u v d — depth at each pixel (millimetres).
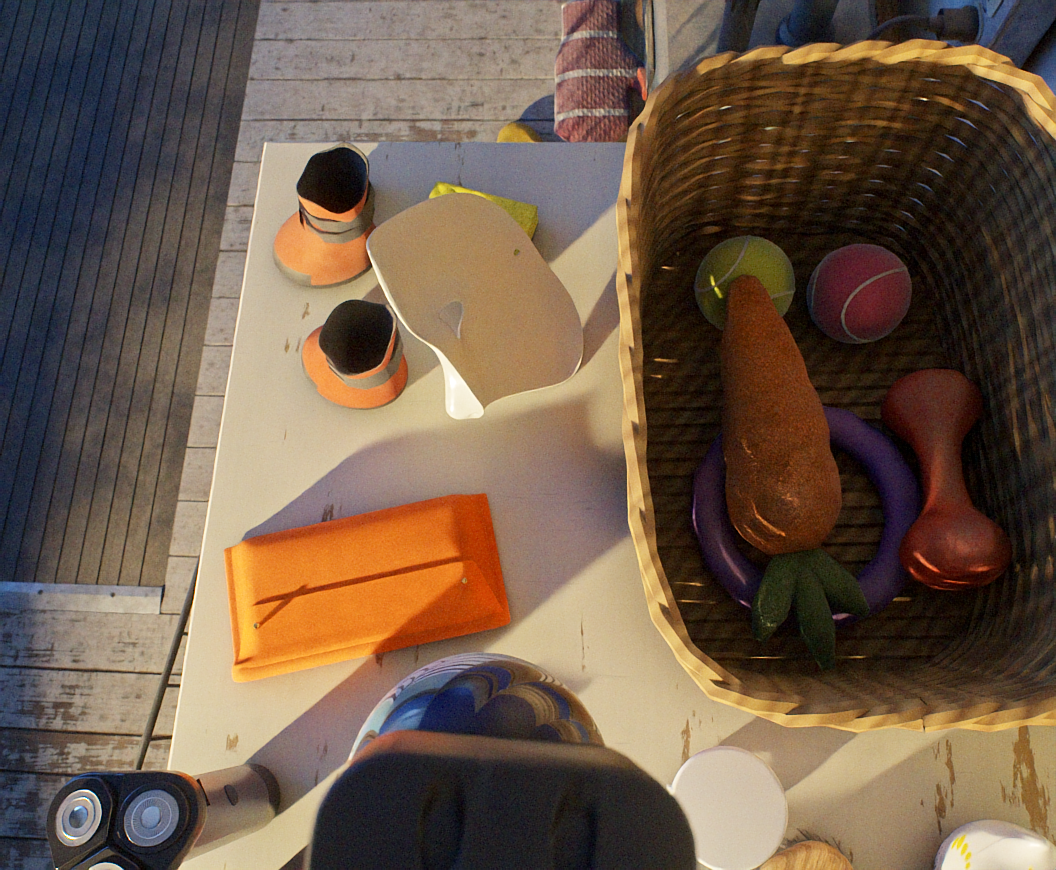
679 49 826
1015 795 508
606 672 541
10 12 1536
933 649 526
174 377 1314
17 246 1398
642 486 399
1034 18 615
